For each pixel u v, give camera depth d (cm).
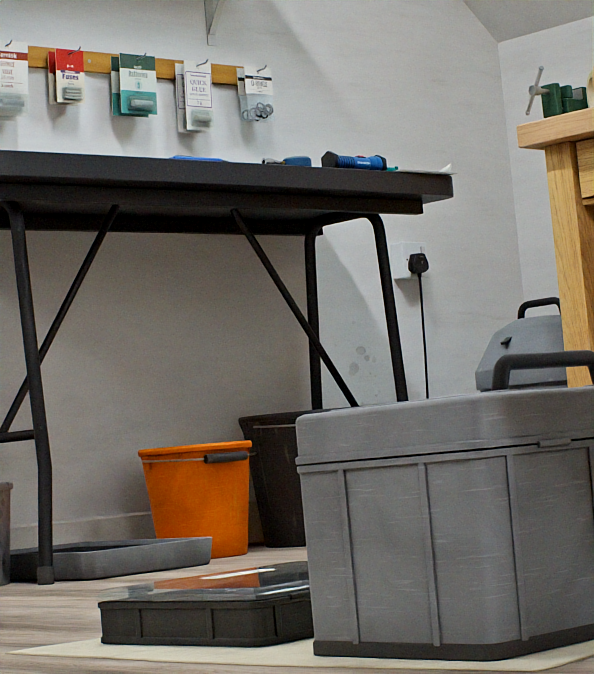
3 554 318.5
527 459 153.2
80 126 377.2
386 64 442.8
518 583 150.7
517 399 153.2
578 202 384.3
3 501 319.0
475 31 467.3
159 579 300.6
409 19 450.4
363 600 160.6
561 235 386.4
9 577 321.0
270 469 368.8
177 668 166.1
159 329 386.0
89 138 378.5
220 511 350.1
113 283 378.9
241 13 411.7
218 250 399.6
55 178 315.7
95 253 346.1
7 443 356.7
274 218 396.2
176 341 388.8
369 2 441.1
